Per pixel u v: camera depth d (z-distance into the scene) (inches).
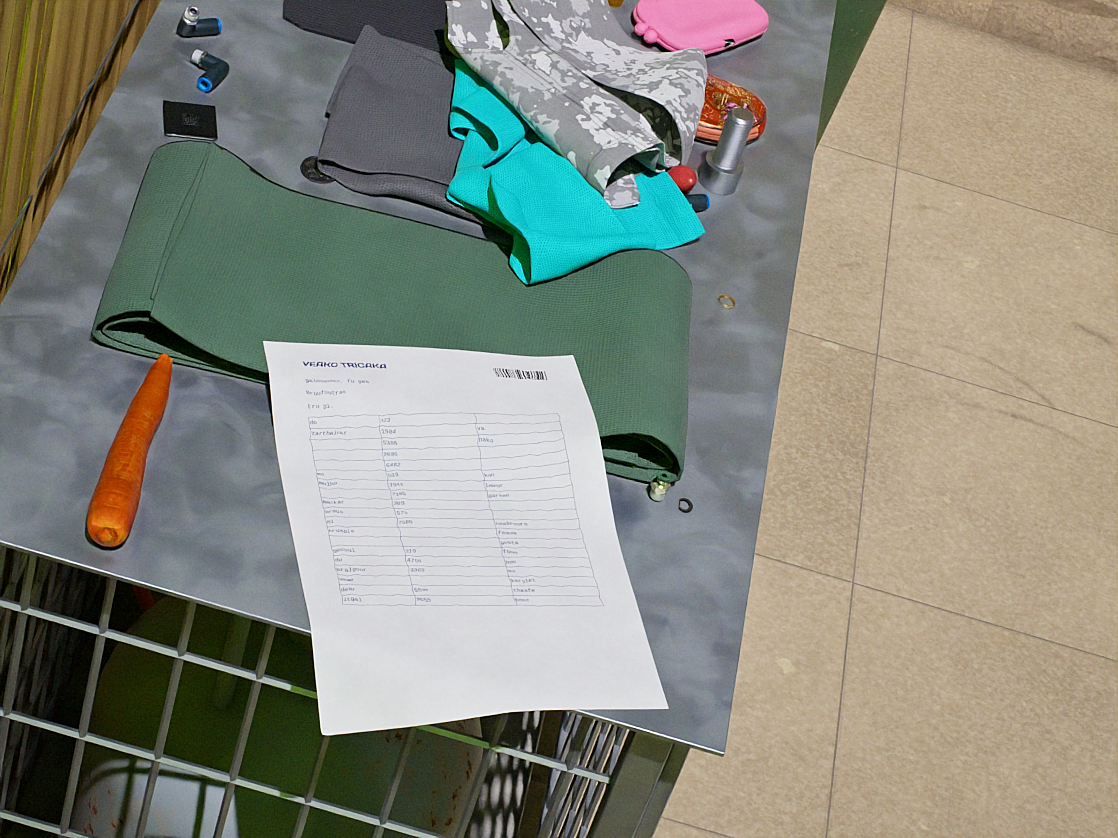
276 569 62.14
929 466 119.54
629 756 62.96
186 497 63.14
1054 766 107.51
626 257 72.31
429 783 75.30
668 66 79.07
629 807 64.11
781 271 75.63
